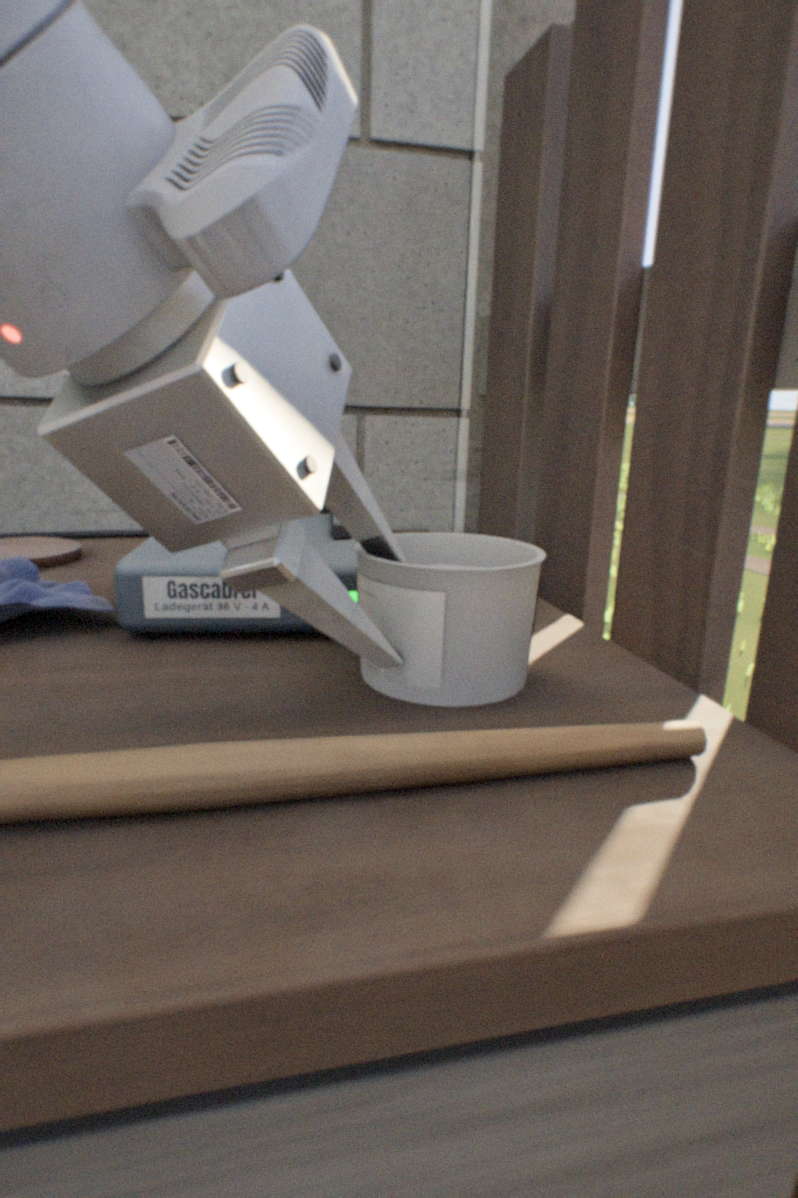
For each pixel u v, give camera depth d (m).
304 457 0.215
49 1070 0.153
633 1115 0.222
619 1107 0.220
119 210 0.163
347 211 0.704
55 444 0.207
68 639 0.386
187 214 0.140
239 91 0.172
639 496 0.454
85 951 0.169
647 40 0.437
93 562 0.569
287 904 0.187
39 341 0.175
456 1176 0.211
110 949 0.170
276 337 0.215
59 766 0.214
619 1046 0.213
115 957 0.168
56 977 0.161
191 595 0.377
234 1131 0.187
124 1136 0.180
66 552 0.558
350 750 0.233
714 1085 0.227
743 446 0.371
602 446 0.499
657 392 0.431
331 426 0.236
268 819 0.225
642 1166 0.229
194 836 0.215
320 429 0.229
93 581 0.510
